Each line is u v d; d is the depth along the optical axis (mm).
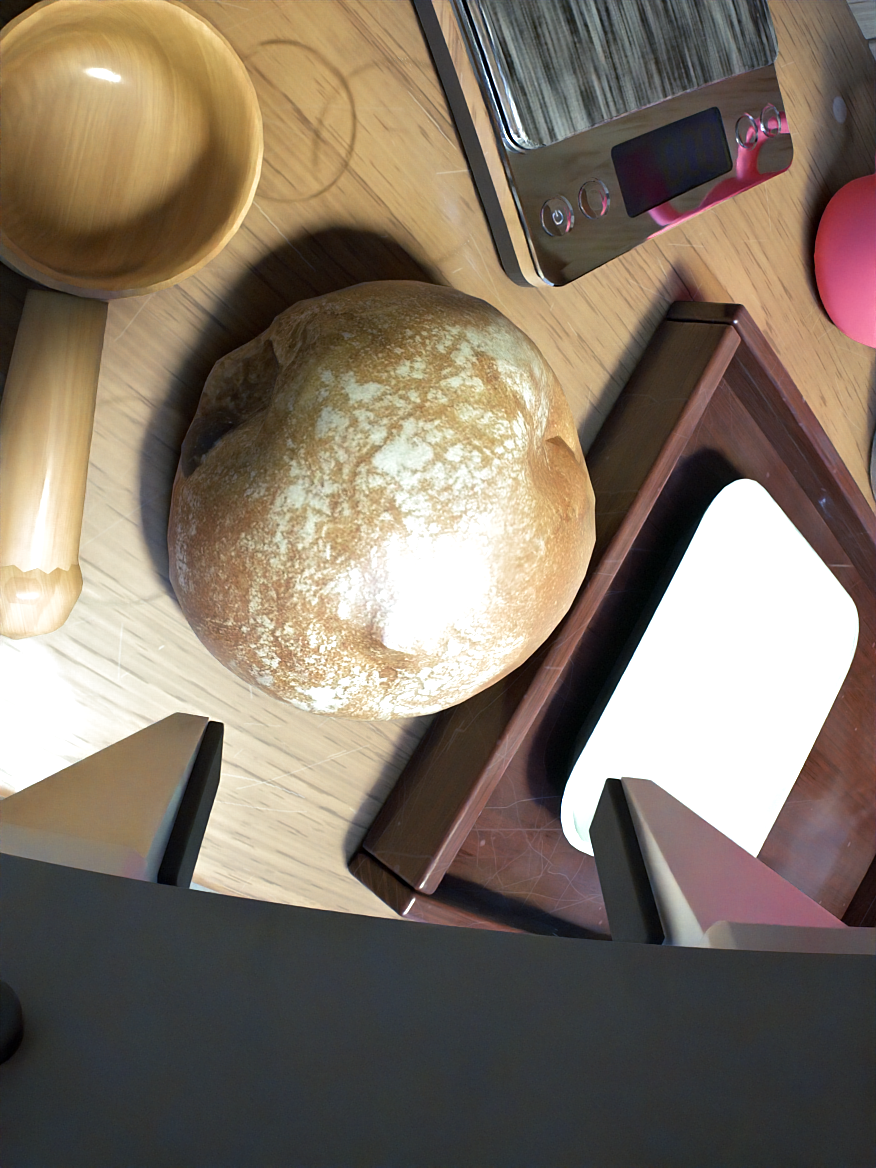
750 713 355
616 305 276
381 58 210
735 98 264
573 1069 50
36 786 90
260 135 171
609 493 268
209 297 202
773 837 402
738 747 356
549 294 260
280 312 213
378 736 262
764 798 363
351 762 258
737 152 270
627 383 285
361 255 222
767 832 361
